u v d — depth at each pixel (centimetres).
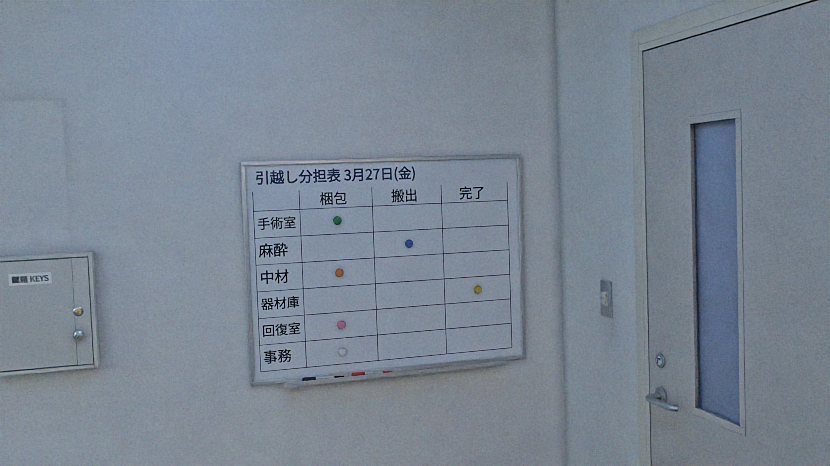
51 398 259.3
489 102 295.5
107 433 264.3
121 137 261.8
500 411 301.6
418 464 293.7
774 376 197.6
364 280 284.1
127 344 264.9
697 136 224.6
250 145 273.0
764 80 195.9
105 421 264.0
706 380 226.0
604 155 271.5
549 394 306.7
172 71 265.2
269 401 278.2
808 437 187.8
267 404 278.0
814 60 180.5
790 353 192.0
